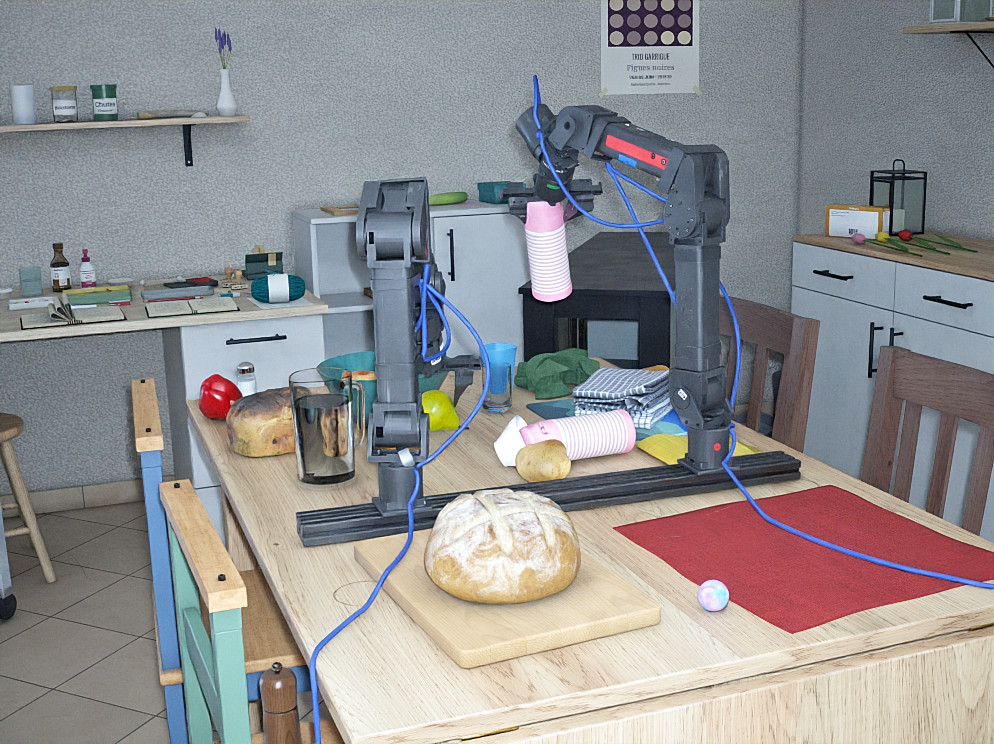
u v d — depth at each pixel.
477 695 1.229
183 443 3.657
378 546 1.576
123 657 2.990
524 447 1.875
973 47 3.795
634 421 2.138
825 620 1.375
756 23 4.573
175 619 1.933
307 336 3.489
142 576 3.494
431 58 4.178
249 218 4.081
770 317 2.328
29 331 3.196
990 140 3.771
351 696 1.232
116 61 3.831
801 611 1.401
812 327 2.215
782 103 4.683
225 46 3.936
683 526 1.680
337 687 1.252
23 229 3.842
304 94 4.056
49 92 3.782
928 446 3.488
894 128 4.201
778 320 2.300
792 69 4.667
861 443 3.790
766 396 4.940
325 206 4.079
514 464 1.942
